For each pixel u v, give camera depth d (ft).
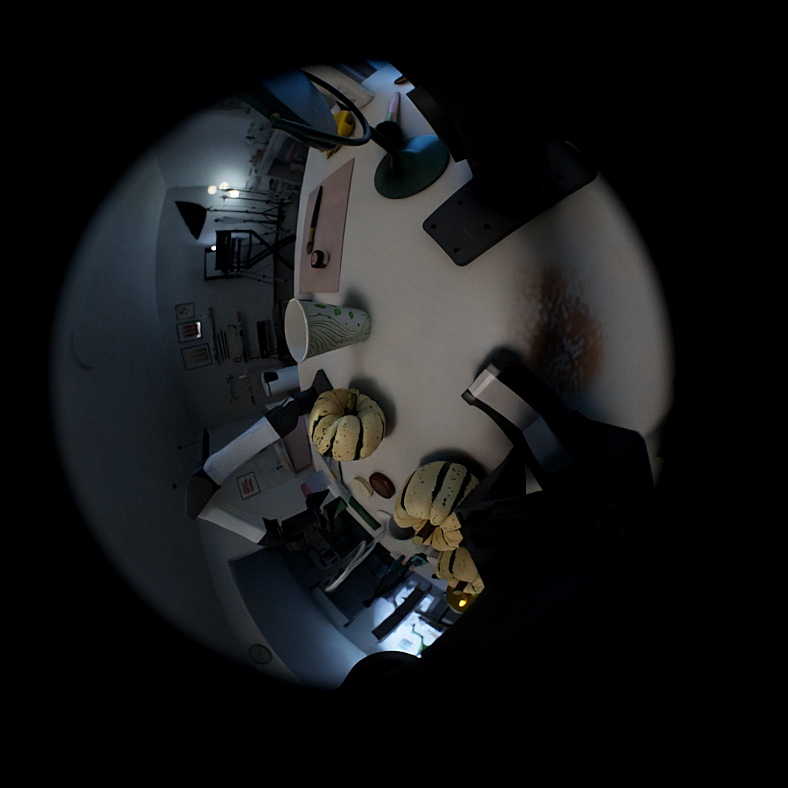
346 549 10.158
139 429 2.254
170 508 2.144
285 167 3.324
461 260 0.355
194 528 2.690
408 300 0.572
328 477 2.036
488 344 0.402
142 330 3.025
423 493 0.437
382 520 1.135
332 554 8.945
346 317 0.631
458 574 0.296
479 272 0.352
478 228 0.273
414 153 0.228
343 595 6.327
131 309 2.082
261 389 9.976
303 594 5.774
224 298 7.146
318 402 0.683
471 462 0.515
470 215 0.268
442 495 0.395
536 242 0.184
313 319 0.515
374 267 0.637
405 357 0.659
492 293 0.346
